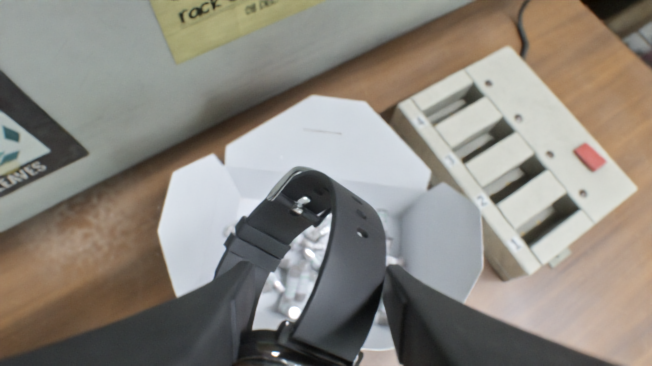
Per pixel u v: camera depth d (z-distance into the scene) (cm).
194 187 30.6
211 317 8.3
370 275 11.1
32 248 38.3
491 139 45.0
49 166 34.5
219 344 8.3
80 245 38.8
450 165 39.6
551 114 42.8
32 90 27.7
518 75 44.4
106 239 39.2
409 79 49.0
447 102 44.6
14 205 36.5
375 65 49.4
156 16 28.4
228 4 31.3
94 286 37.5
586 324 40.0
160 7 28.0
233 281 10.4
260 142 33.5
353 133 31.9
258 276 16.7
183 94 37.4
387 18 46.3
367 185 37.2
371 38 48.0
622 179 40.7
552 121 42.5
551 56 52.3
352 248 11.0
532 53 52.2
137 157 41.4
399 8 45.9
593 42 53.9
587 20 55.4
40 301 36.6
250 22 34.3
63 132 32.2
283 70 43.3
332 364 10.6
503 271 39.9
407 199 38.9
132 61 30.7
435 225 34.4
